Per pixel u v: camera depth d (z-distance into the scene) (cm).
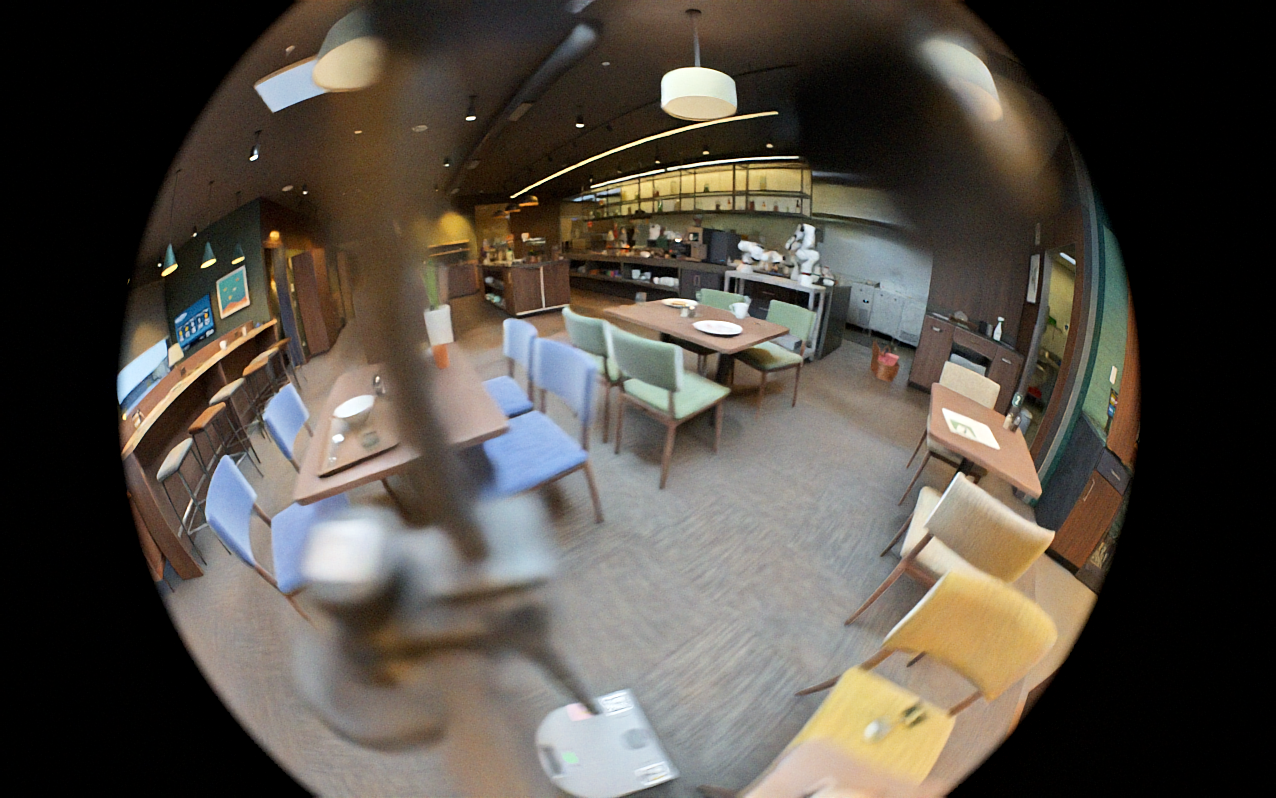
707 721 61.6
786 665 75.8
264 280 214.2
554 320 494.7
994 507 36.7
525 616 16.6
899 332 416.3
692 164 480.4
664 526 143.7
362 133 5.8
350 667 9.3
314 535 12.4
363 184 6.9
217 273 135.6
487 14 5.9
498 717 10.0
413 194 8.2
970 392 117.4
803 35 93.4
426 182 9.6
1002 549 32.4
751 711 62.3
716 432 185.6
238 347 176.2
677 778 42.6
